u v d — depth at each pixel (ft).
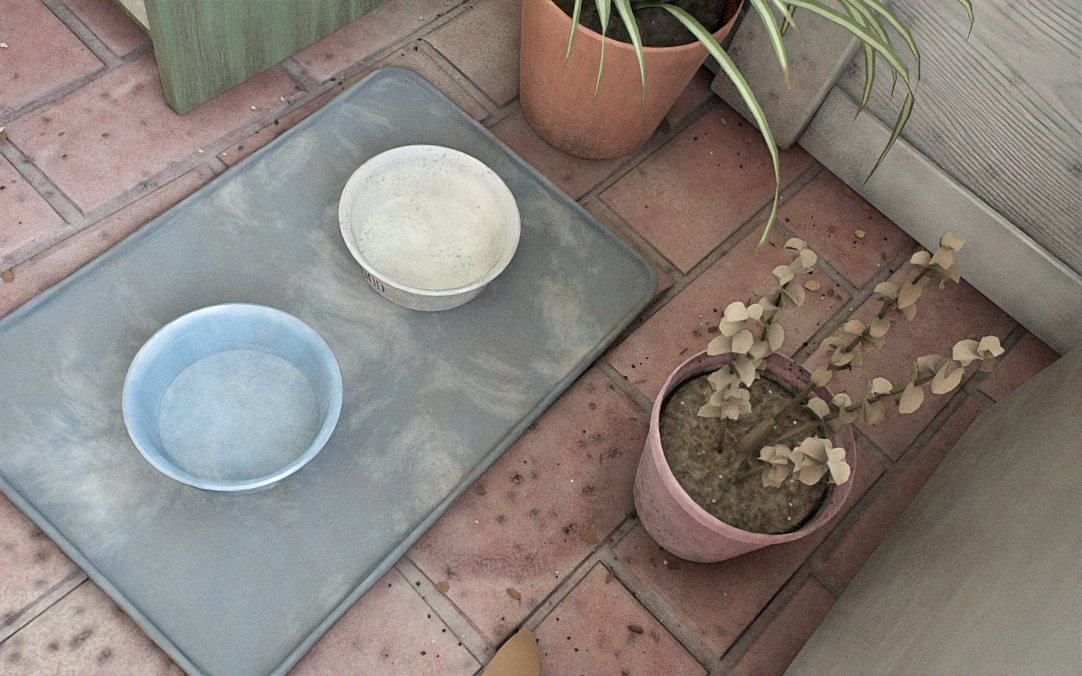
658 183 2.834
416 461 2.308
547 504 2.332
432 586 2.207
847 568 2.393
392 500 2.256
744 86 2.083
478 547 2.256
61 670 2.004
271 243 2.505
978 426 2.515
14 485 2.130
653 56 2.374
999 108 2.514
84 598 2.070
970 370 2.721
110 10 2.763
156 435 2.185
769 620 2.309
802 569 2.381
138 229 2.423
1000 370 2.737
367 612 2.153
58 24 2.711
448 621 2.179
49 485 2.145
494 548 2.262
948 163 2.699
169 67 2.495
